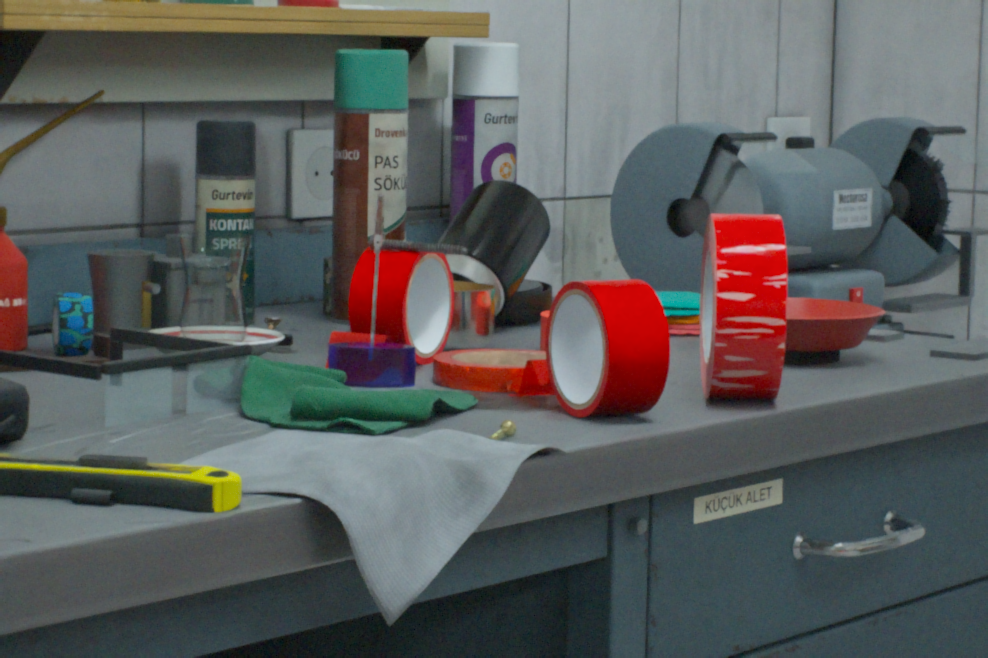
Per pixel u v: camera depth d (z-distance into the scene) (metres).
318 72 2.301
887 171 2.776
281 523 1.353
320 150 2.347
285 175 2.328
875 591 1.925
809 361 1.966
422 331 1.955
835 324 1.936
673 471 1.632
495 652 1.753
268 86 2.253
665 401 1.757
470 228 2.122
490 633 1.755
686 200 2.505
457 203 2.409
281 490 1.372
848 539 1.887
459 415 1.674
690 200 2.501
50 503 1.339
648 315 1.647
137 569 1.275
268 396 1.673
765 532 1.797
